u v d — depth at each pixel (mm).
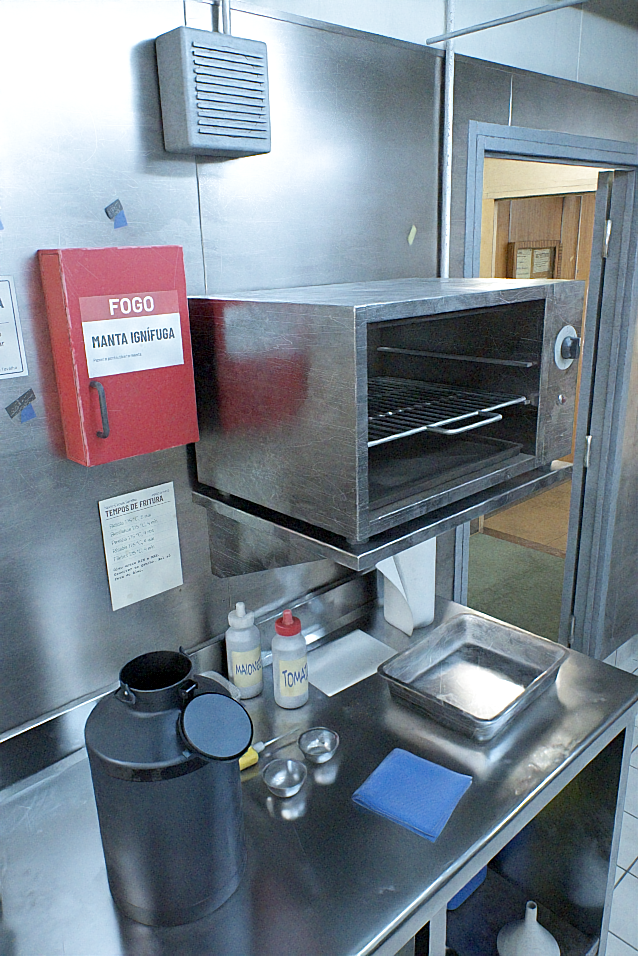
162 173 1194
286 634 1364
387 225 1578
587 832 1616
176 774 892
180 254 1163
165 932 956
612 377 2526
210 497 1328
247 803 1173
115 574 1287
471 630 1608
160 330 1167
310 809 1156
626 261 2400
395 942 960
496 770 1227
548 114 1897
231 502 1299
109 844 954
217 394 1236
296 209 1398
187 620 1427
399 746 1294
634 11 2081
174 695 924
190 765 898
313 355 1034
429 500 1158
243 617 1404
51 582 1212
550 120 1909
